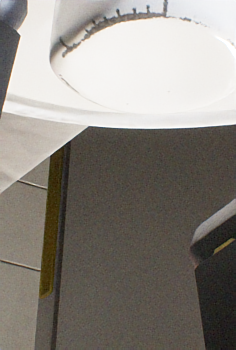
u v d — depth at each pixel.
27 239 1.724
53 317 1.013
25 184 1.762
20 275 1.692
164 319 0.822
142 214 0.902
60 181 1.083
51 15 0.150
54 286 1.029
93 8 0.115
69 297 0.991
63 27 0.120
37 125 0.324
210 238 0.115
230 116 0.179
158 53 0.121
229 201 0.782
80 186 1.037
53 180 1.109
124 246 0.917
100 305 0.928
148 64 0.124
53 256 1.045
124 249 0.915
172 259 0.836
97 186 1.001
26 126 0.325
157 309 0.836
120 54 0.121
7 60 0.085
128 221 0.923
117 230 0.938
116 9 0.114
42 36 0.155
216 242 0.114
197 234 0.117
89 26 0.116
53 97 0.172
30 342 1.657
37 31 0.154
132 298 0.878
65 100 0.173
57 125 0.324
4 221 1.712
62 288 1.011
